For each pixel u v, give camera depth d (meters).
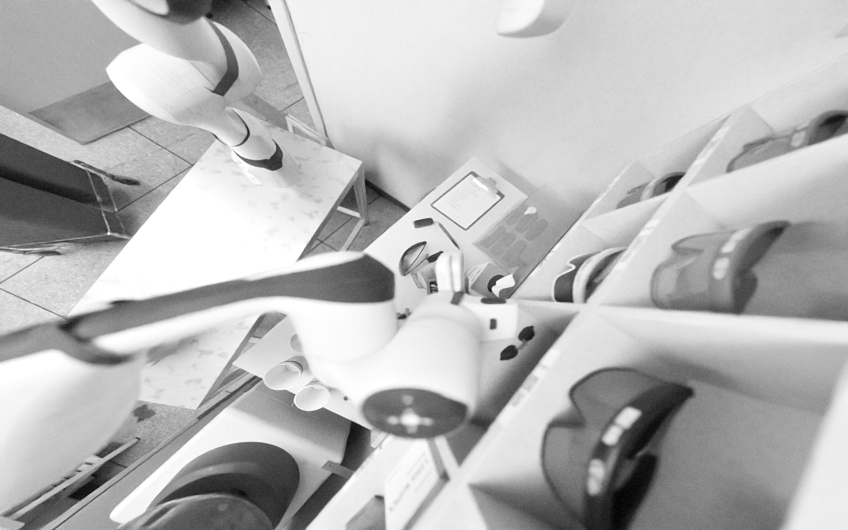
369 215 1.516
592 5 0.370
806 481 0.076
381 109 0.831
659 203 0.266
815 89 0.248
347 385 0.151
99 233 1.021
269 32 1.468
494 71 0.529
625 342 0.207
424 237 0.650
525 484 0.173
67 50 0.928
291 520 0.559
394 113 0.815
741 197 0.219
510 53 0.483
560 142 0.597
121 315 0.118
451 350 0.150
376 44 0.620
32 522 0.917
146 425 1.164
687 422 0.200
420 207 0.655
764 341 0.119
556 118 0.550
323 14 0.622
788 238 0.230
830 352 0.102
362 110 0.890
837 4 0.273
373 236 1.511
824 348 0.102
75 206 0.951
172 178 1.280
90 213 0.997
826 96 0.248
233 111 0.469
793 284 0.221
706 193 0.232
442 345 0.153
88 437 0.130
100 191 1.077
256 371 0.528
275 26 1.480
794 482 0.145
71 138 1.147
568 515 0.179
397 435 0.134
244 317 0.145
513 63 0.496
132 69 0.326
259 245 0.685
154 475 0.422
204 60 0.324
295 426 0.508
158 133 1.283
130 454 1.141
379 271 0.172
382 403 0.124
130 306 0.127
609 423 0.148
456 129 0.735
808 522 0.071
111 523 0.448
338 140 1.200
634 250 0.223
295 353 0.550
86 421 0.127
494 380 0.308
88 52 0.965
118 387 0.141
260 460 0.424
